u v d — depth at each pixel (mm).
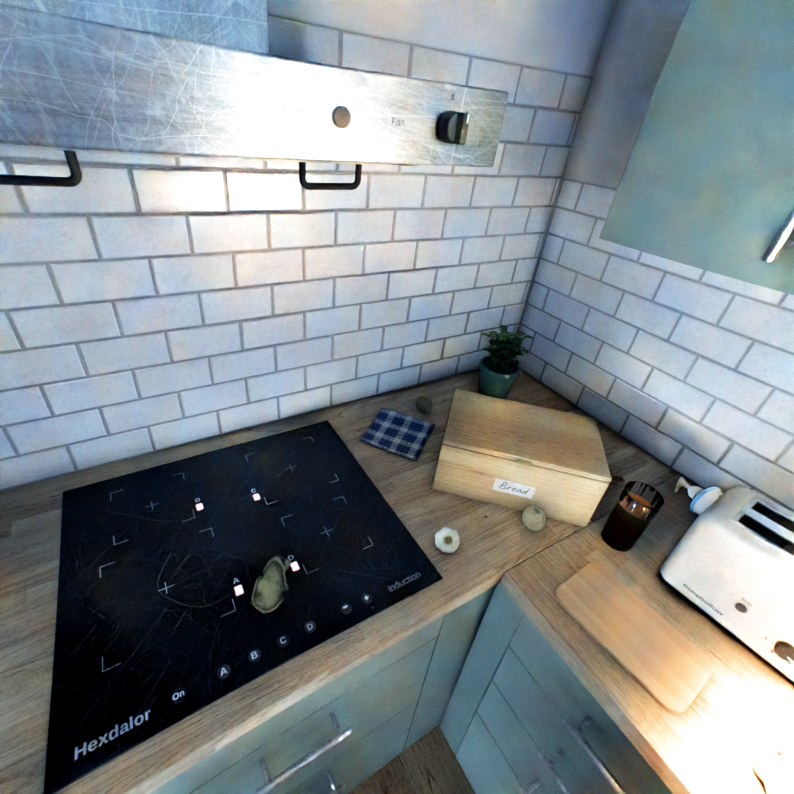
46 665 623
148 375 890
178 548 787
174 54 301
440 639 884
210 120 329
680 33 632
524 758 921
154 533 809
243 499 896
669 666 688
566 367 1320
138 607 693
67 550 766
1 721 570
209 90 320
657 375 1086
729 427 977
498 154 1045
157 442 982
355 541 835
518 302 1379
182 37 468
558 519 928
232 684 616
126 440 940
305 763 723
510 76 954
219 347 937
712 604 752
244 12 483
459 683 1103
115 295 782
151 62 297
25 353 759
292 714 697
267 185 815
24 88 275
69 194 678
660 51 947
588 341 1233
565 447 907
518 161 1086
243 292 901
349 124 382
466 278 1207
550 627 733
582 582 796
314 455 1027
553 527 914
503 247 1217
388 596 746
